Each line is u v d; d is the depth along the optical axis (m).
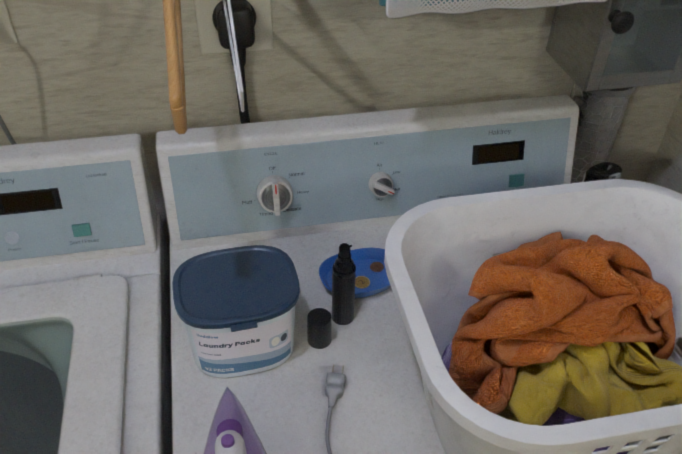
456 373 0.815
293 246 1.073
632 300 0.720
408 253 0.786
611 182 0.850
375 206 1.096
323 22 1.085
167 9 0.659
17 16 0.987
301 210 1.074
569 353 0.758
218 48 1.073
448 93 1.222
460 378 0.812
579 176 1.255
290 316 0.846
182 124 0.620
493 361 0.730
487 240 0.845
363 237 1.092
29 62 1.035
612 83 1.083
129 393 0.861
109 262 1.039
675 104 1.345
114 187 1.000
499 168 1.111
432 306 0.865
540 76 1.237
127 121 1.133
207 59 1.088
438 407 0.742
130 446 0.805
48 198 0.987
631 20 0.976
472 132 1.074
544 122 1.092
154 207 1.089
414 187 1.095
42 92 1.070
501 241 0.850
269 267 0.870
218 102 1.143
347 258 0.876
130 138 1.003
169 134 1.013
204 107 1.144
